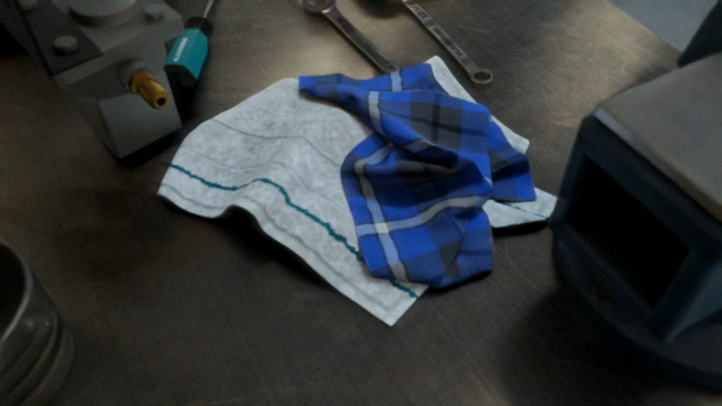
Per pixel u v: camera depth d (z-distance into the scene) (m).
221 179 0.509
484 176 0.487
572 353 0.415
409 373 0.408
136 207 0.500
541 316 0.433
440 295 0.445
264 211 0.455
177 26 0.468
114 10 0.456
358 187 0.485
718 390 0.398
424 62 0.581
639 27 0.639
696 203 0.310
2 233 0.486
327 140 0.505
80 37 0.446
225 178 0.509
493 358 0.414
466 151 0.507
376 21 0.654
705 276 0.318
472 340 0.422
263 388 0.403
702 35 0.394
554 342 0.420
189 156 0.517
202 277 0.457
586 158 0.362
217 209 0.487
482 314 0.434
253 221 0.489
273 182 0.464
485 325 0.429
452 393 0.399
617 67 0.600
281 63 0.613
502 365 0.411
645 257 0.386
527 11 0.661
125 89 0.476
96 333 0.430
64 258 0.470
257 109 0.543
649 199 0.329
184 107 0.574
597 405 0.393
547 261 0.461
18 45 0.636
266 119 0.537
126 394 0.402
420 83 0.544
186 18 0.662
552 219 0.412
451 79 0.576
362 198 0.479
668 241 0.379
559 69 0.600
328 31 0.645
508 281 0.451
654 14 2.236
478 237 0.465
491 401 0.396
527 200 0.494
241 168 0.507
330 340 0.424
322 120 0.513
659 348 0.397
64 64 0.427
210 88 0.591
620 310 0.411
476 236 0.466
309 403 0.396
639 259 0.385
